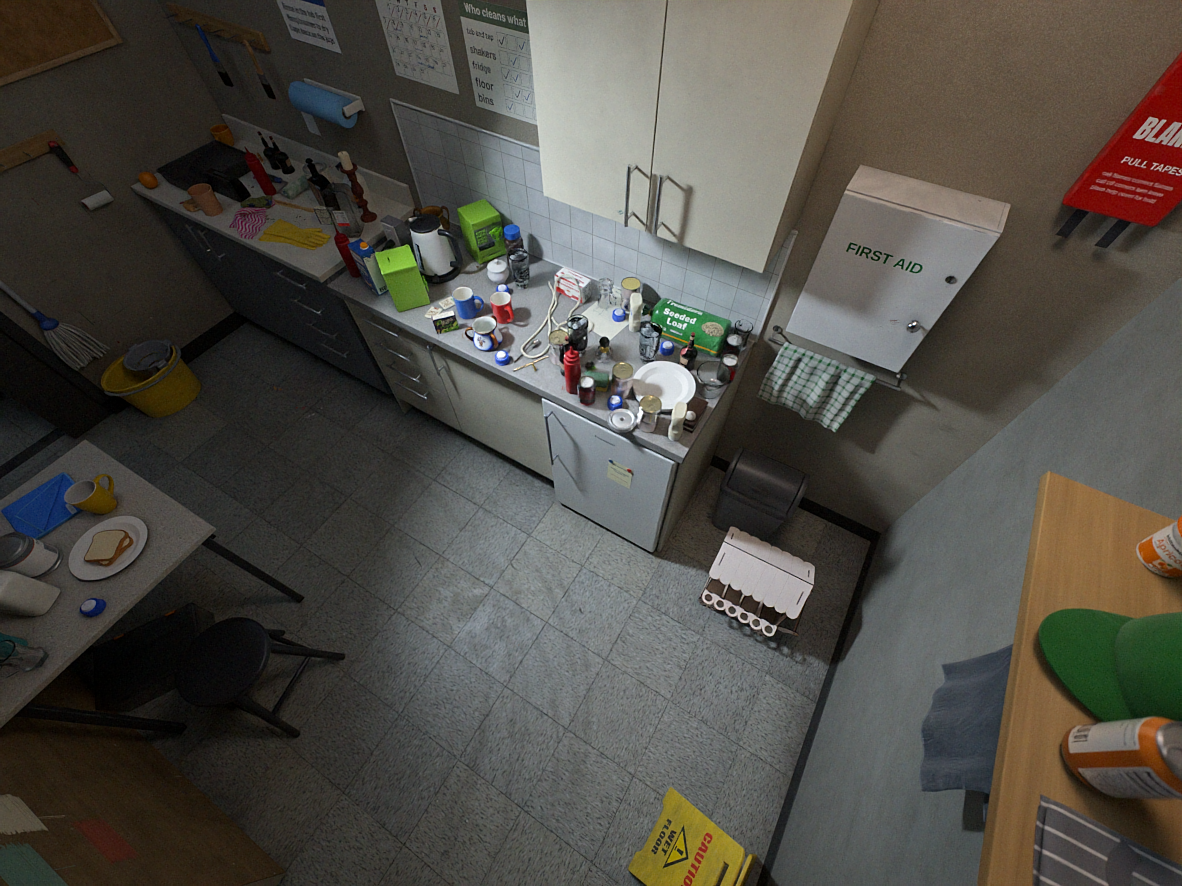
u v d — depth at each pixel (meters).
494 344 1.897
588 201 1.508
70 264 2.448
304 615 2.283
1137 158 1.052
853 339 1.554
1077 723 0.574
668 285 1.955
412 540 2.475
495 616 2.279
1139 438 1.045
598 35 1.163
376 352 2.457
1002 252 1.322
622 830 1.867
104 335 2.680
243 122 2.630
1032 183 1.193
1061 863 0.495
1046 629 0.607
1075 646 0.595
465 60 1.722
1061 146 1.124
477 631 2.244
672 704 2.087
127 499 1.762
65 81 2.187
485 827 1.872
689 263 1.832
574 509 2.499
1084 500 0.723
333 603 2.312
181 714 2.075
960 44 1.090
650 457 1.765
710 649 2.202
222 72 2.333
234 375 3.041
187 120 2.587
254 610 2.296
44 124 2.189
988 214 1.218
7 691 1.441
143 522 1.697
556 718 2.061
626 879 1.794
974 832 0.950
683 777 1.953
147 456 2.736
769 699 2.098
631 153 1.327
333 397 2.951
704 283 1.862
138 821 1.527
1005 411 1.633
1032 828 0.523
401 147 2.180
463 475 2.670
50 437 2.792
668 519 2.133
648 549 2.380
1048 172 1.166
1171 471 0.925
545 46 1.244
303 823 1.882
